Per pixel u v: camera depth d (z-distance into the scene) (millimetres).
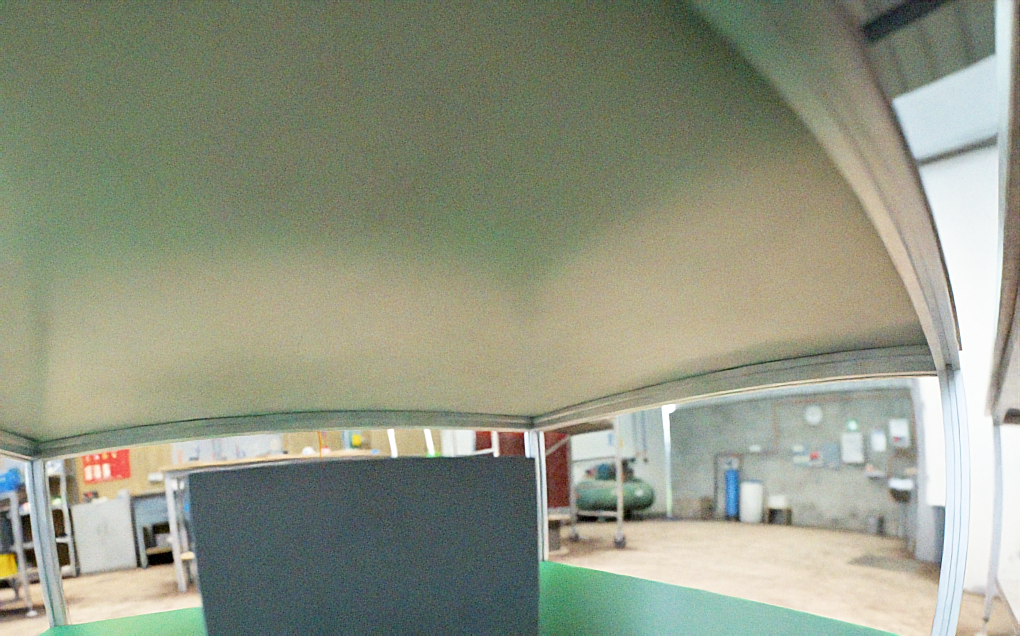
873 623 1086
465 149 218
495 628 489
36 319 349
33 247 227
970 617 885
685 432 7790
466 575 463
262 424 1109
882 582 1631
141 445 1024
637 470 8050
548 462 4124
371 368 793
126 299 378
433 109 176
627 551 3304
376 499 415
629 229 304
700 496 7782
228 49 103
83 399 676
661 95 126
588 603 879
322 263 388
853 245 192
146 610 2275
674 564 2585
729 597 825
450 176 253
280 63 123
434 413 1257
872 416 4032
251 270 381
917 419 1903
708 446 7340
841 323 358
